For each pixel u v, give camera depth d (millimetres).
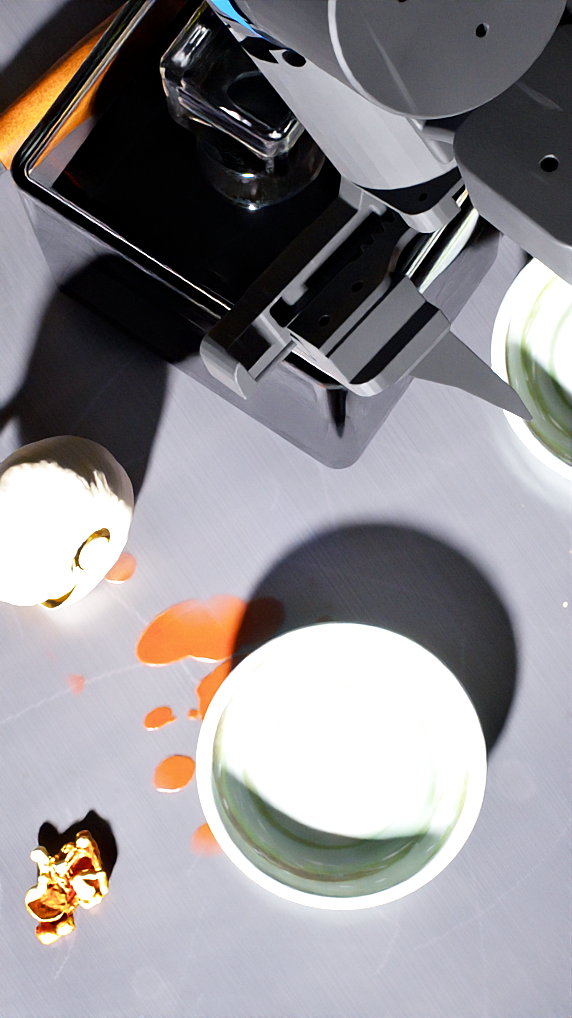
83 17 984
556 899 918
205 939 918
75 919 920
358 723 922
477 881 919
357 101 654
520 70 590
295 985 914
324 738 921
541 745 928
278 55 647
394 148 666
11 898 922
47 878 915
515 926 916
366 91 572
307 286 695
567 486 945
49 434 953
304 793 918
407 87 577
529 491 945
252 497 947
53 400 956
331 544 943
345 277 687
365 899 895
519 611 937
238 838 904
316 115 664
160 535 945
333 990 913
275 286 688
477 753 904
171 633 938
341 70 568
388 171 674
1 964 918
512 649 935
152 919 919
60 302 963
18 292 964
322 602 939
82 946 918
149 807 927
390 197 678
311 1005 913
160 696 934
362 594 940
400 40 570
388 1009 912
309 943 917
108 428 953
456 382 722
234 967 916
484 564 941
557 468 923
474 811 901
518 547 942
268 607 939
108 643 938
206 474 949
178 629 938
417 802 915
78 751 931
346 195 693
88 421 954
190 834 925
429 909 918
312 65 646
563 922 916
